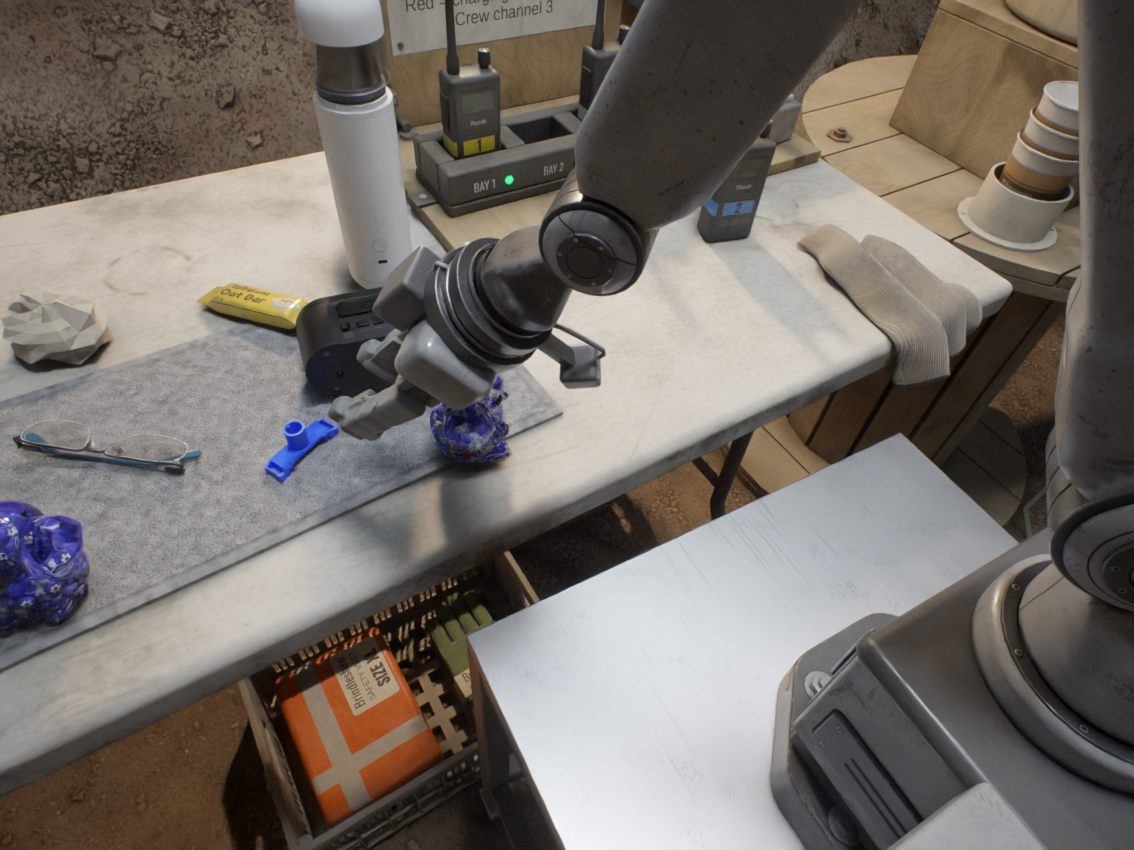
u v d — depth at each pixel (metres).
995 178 0.911
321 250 0.741
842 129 1.085
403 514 0.534
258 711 1.000
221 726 1.114
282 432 0.571
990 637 0.373
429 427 0.587
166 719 1.115
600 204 0.282
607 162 0.266
